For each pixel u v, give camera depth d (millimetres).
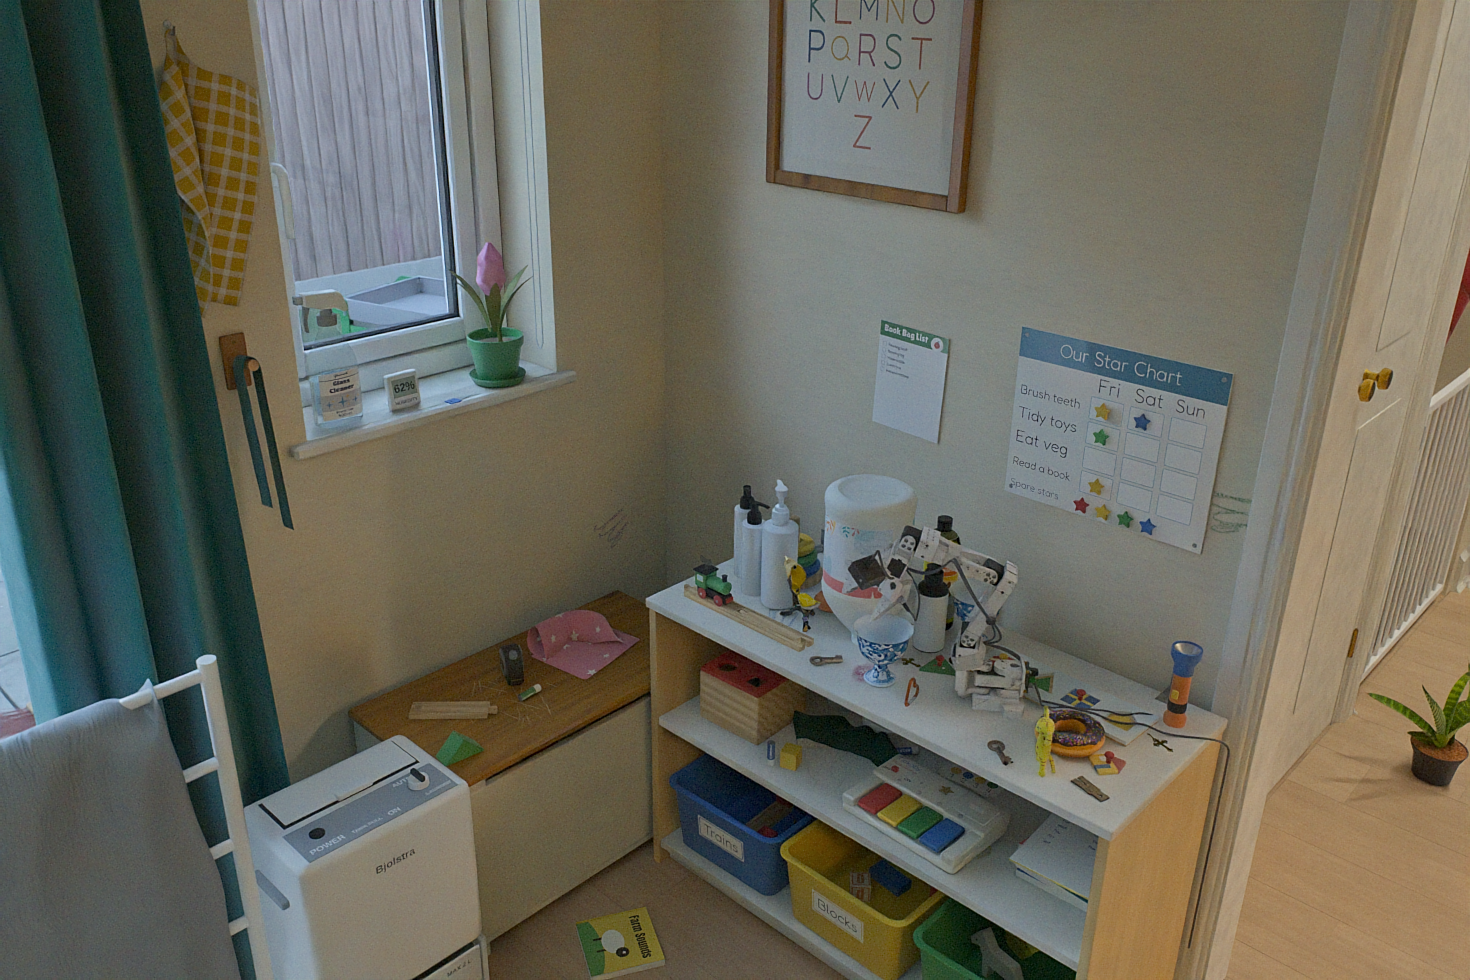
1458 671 3249
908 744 2304
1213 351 1816
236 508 1859
